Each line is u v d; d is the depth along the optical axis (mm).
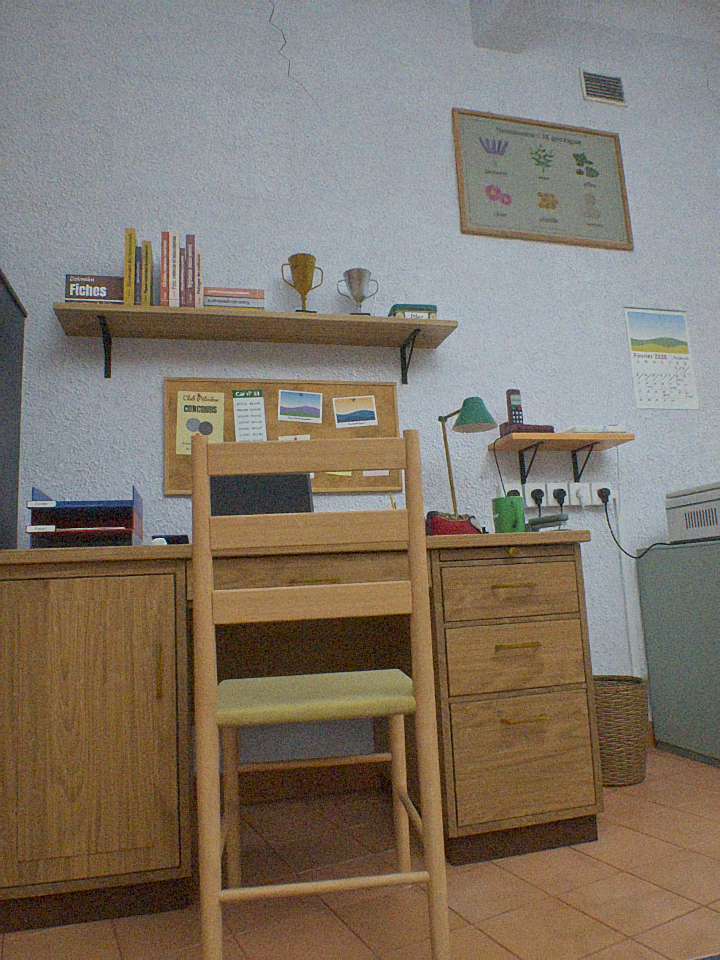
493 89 2687
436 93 2615
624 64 2890
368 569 1521
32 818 1272
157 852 1319
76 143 2225
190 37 2394
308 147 2436
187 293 2044
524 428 2258
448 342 2442
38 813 1276
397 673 1402
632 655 2399
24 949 1184
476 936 1173
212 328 2121
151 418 2138
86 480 2058
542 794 1534
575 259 2644
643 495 2540
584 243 2644
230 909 1323
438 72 2635
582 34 2860
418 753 1093
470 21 2720
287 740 2077
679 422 2637
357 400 2301
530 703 1563
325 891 1031
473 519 1671
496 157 2621
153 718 1359
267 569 1466
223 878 1473
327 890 1031
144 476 2103
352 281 2245
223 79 2398
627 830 1620
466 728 1516
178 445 2128
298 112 2450
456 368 2433
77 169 2211
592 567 2436
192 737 2010
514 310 2534
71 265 2154
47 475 2032
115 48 2316
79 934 1237
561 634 1611
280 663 2012
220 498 1867
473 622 1564
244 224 2324
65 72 2256
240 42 2441
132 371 2147
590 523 2394
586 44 2855
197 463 1077
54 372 2087
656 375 2641
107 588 1379
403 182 2509
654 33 2971
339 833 1720
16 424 1975
